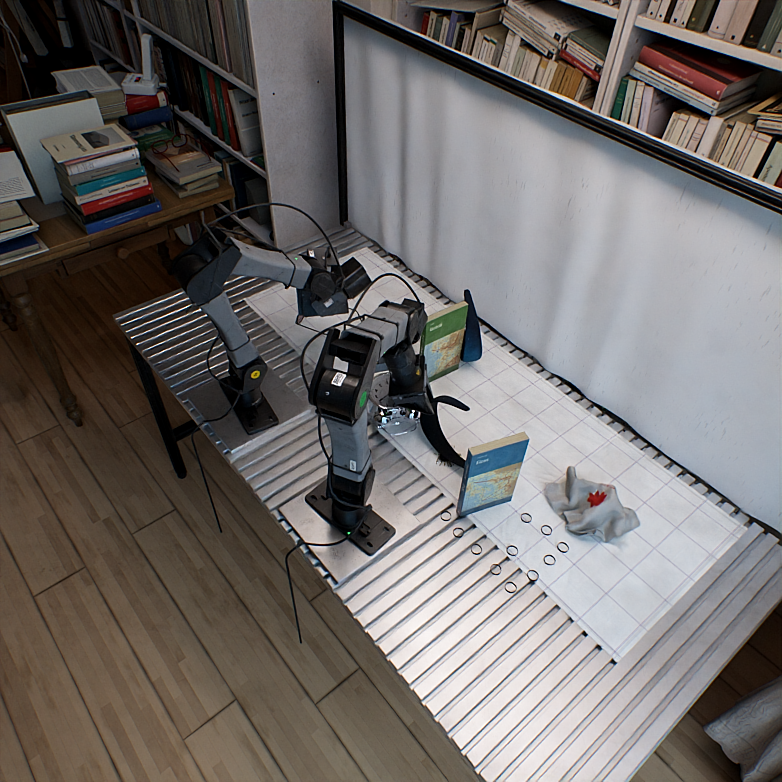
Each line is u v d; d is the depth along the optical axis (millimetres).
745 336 1148
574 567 1215
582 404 1510
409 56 1475
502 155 1389
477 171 1477
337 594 1161
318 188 2183
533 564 1216
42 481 2156
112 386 2467
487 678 1068
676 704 1053
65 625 1824
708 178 1038
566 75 1482
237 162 2238
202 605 1877
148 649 1785
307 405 1476
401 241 1847
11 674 1731
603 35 1444
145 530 2041
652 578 1205
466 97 1400
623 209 1217
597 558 1230
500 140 1375
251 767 1597
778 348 1109
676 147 1088
